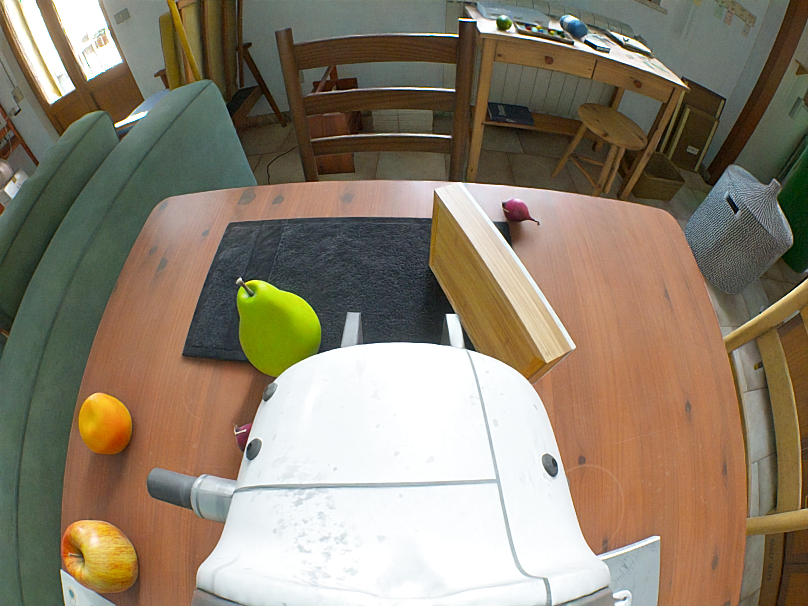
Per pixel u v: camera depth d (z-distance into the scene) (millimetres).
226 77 1235
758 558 534
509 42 870
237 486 55
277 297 218
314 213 380
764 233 803
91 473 229
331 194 395
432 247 302
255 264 343
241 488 53
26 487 190
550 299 318
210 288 330
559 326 189
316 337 254
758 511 650
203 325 309
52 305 294
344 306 315
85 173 441
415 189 395
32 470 208
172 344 304
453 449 51
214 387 282
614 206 384
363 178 1500
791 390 253
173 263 356
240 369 291
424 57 516
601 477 233
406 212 376
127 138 468
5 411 206
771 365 305
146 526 211
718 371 267
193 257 358
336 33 1318
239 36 1171
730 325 1078
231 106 1422
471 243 221
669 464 229
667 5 832
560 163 1380
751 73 854
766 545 542
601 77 909
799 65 585
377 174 1511
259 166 1598
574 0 1009
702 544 180
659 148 1581
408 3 1168
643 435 246
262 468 53
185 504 59
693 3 733
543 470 53
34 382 247
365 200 388
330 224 365
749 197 848
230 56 1220
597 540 206
